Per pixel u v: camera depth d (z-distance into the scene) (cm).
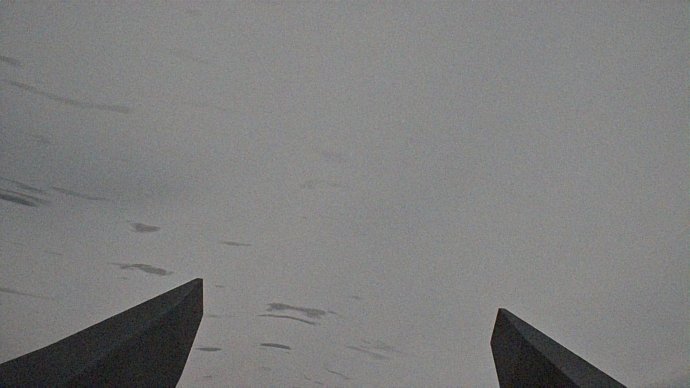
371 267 20.1
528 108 13.7
